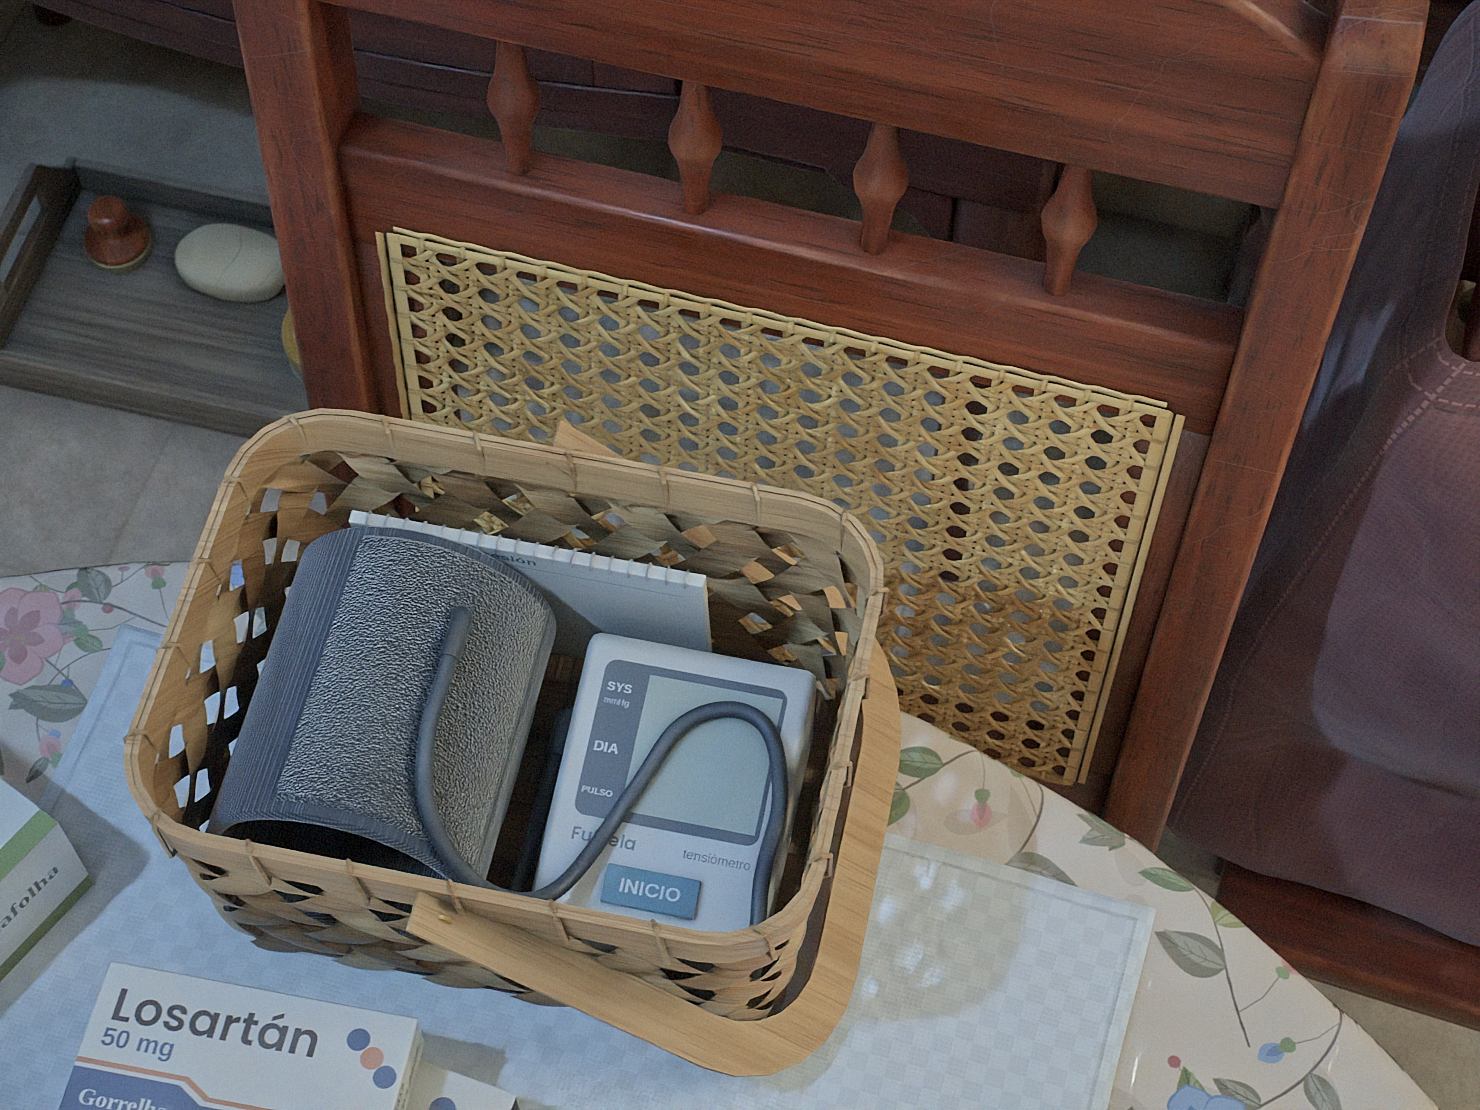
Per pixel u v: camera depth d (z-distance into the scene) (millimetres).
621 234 960
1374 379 1010
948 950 965
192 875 911
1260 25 796
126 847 981
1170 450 975
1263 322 894
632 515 952
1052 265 919
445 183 963
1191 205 2093
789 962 914
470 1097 901
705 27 860
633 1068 939
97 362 2017
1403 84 792
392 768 884
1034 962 963
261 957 959
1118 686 1120
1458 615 1024
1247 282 1591
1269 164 843
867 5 833
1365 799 1251
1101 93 837
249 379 2012
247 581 952
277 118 946
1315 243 857
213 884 896
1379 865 1276
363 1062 882
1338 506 1034
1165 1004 957
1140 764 1147
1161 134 845
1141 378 948
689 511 940
